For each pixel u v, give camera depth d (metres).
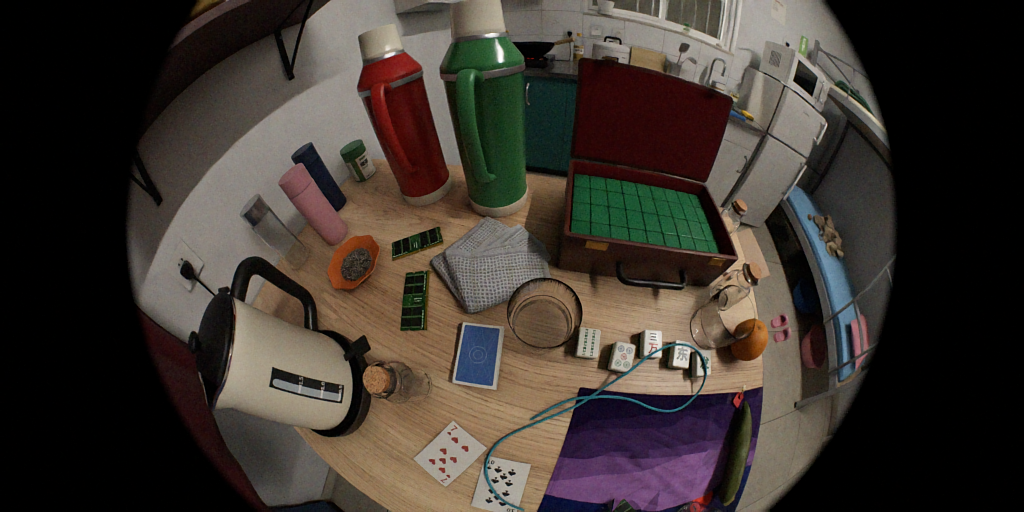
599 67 0.282
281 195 0.382
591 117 0.338
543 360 0.262
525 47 1.104
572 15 1.101
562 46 1.309
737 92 0.970
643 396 0.209
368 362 0.256
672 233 0.299
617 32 1.092
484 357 0.258
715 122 0.265
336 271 0.350
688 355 0.216
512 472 0.160
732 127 0.855
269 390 0.089
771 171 0.830
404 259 0.380
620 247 0.274
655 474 0.125
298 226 0.450
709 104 0.252
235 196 0.249
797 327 0.588
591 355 0.242
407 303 0.320
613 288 0.322
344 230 0.421
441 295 0.332
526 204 0.454
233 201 0.245
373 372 0.168
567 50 1.322
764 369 0.549
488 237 0.379
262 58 0.200
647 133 0.325
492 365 0.251
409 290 0.334
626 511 0.092
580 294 0.321
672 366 0.215
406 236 0.416
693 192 0.357
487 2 0.184
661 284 0.266
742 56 0.747
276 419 0.086
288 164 0.385
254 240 0.315
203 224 0.165
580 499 0.123
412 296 0.328
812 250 0.589
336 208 0.477
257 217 0.252
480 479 0.153
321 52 0.352
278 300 0.310
